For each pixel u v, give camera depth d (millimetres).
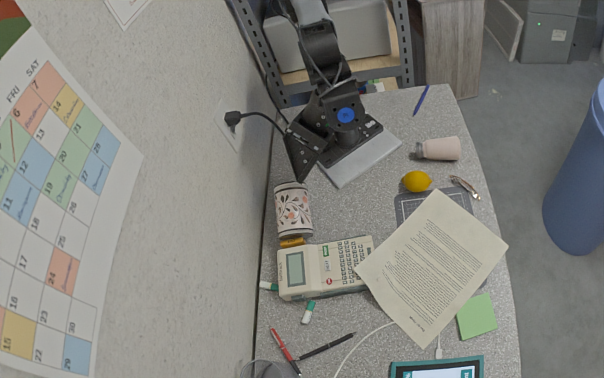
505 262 554
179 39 510
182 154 507
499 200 1515
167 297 418
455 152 672
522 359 1074
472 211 631
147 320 366
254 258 738
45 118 235
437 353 504
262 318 646
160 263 417
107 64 337
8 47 175
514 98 1822
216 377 490
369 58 919
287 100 1005
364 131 803
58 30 246
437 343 521
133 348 327
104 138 323
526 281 1255
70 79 266
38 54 216
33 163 220
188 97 537
